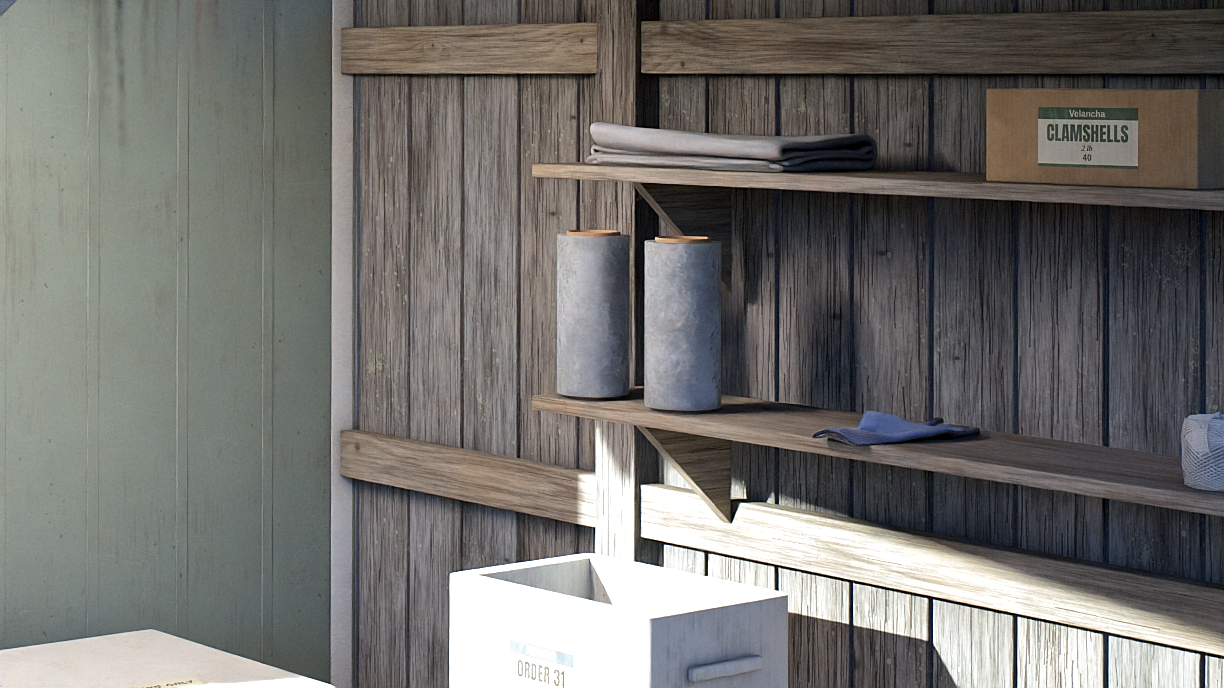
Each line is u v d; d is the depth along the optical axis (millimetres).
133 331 4642
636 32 4247
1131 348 3543
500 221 4591
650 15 4265
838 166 3748
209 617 4734
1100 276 3582
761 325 4090
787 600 3731
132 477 4641
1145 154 3191
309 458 4863
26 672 4198
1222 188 3168
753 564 4101
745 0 4121
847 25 3900
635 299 4245
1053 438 3644
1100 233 3583
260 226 4801
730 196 4085
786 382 4047
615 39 4281
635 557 4244
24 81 4516
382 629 4854
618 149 3955
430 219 4746
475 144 4646
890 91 3883
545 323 4496
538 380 4510
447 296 4706
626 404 3964
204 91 4730
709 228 4058
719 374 3873
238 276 4772
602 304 4005
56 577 4551
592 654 3637
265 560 4804
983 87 3746
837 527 3911
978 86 3753
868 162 3785
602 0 4306
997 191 3355
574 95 4440
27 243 4519
